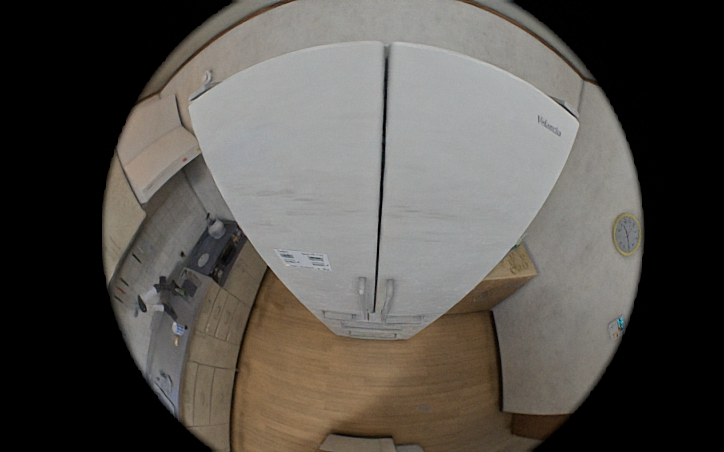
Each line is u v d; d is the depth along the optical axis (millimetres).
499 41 318
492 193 254
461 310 1579
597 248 430
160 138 434
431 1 236
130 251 366
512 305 1297
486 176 232
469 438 634
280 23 321
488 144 193
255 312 1636
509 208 272
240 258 1466
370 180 261
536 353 765
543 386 495
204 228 1368
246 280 1546
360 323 976
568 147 145
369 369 1327
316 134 207
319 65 134
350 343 1512
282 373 1206
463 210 290
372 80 151
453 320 1652
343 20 371
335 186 272
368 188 272
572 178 636
